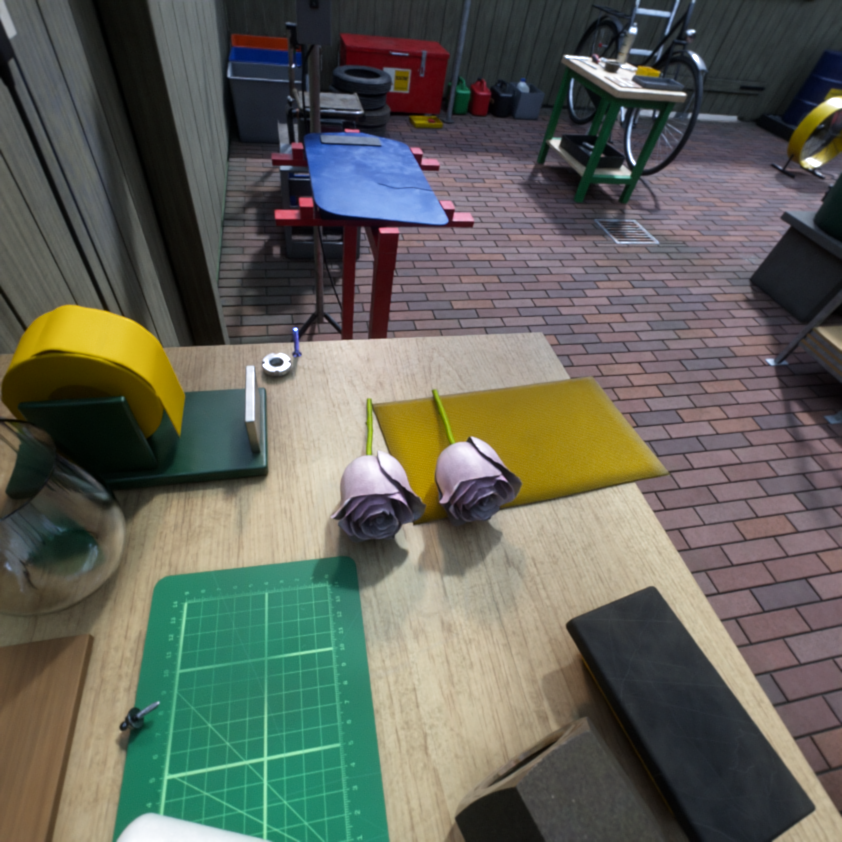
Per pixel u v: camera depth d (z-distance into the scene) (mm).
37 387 281
